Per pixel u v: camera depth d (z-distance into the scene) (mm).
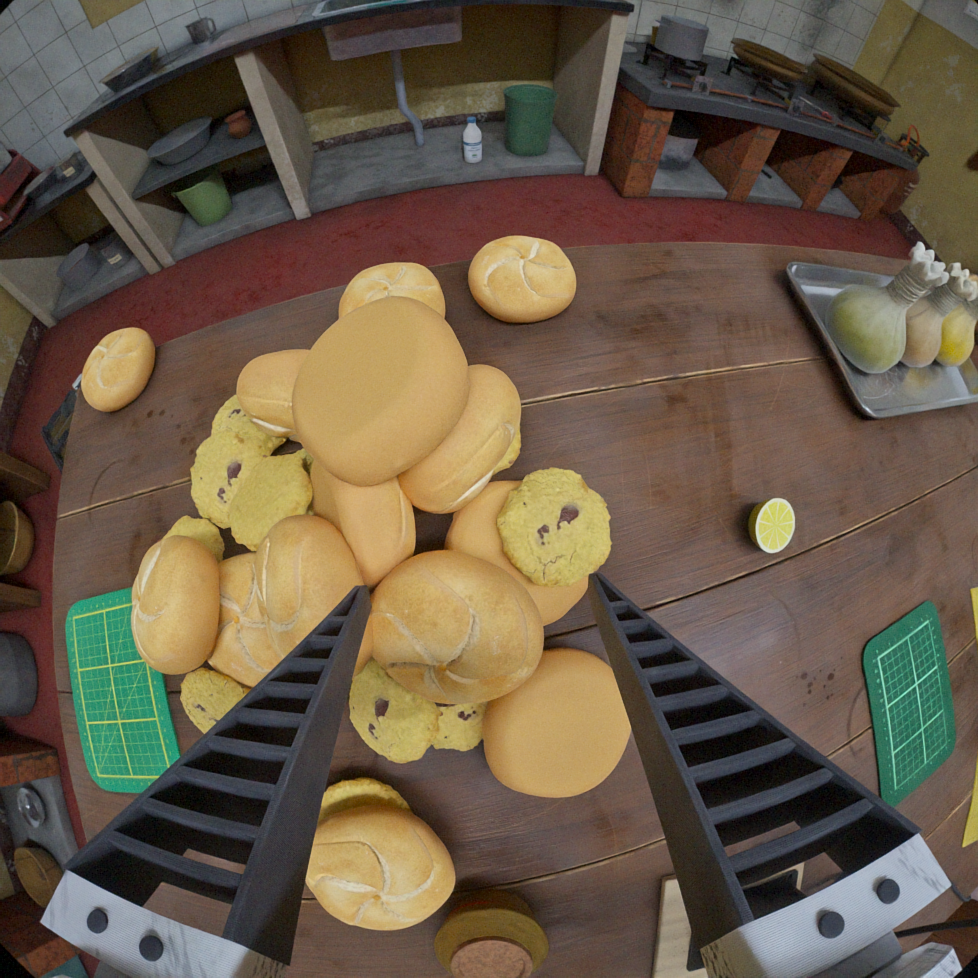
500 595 192
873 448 334
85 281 1441
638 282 392
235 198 1588
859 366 350
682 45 1018
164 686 256
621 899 210
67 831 684
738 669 270
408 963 188
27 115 750
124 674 255
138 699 249
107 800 214
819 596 287
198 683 220
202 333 372
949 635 265
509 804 241
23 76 583
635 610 113
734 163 1492
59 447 1052
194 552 222
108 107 735
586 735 218
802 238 1616
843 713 251
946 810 198
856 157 1560
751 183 1556
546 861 224
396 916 168
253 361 245
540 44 1383
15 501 1112
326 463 183
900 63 1101
